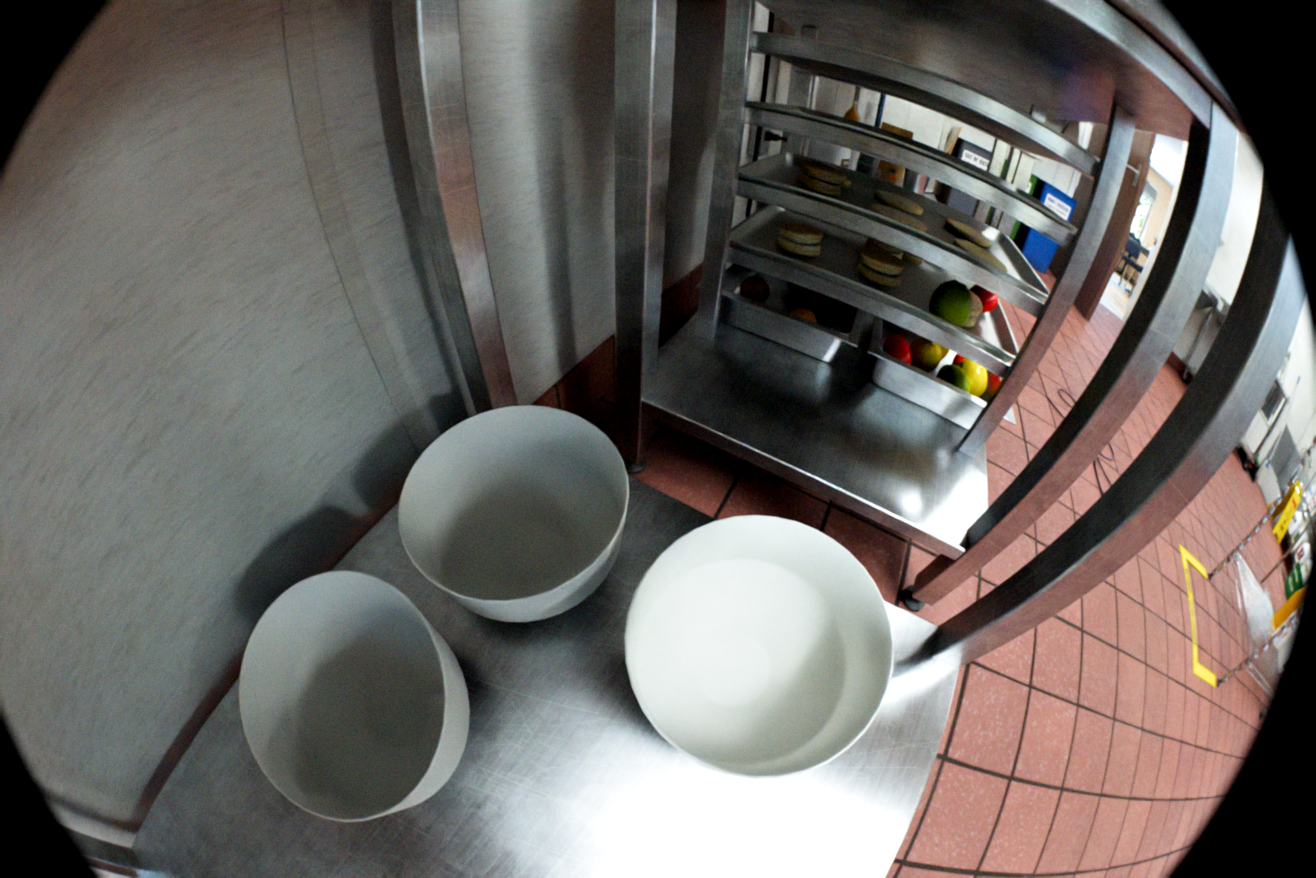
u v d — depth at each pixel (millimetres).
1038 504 303
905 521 433
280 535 314
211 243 170
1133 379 175
